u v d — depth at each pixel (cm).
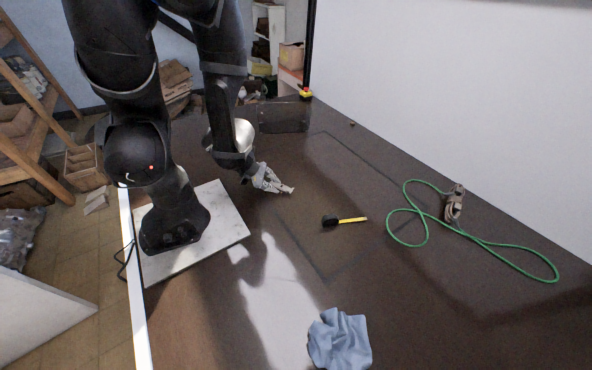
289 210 78.7
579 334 54.4
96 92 36.0
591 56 54.5
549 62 60.4
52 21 200.0
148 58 35.7
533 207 75.4
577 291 62.3
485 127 78.2
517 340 52.8
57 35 206.8
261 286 59.1
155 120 46.5
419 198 86.3
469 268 65.8
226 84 46.2
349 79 122.3
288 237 70.5
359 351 48.6
